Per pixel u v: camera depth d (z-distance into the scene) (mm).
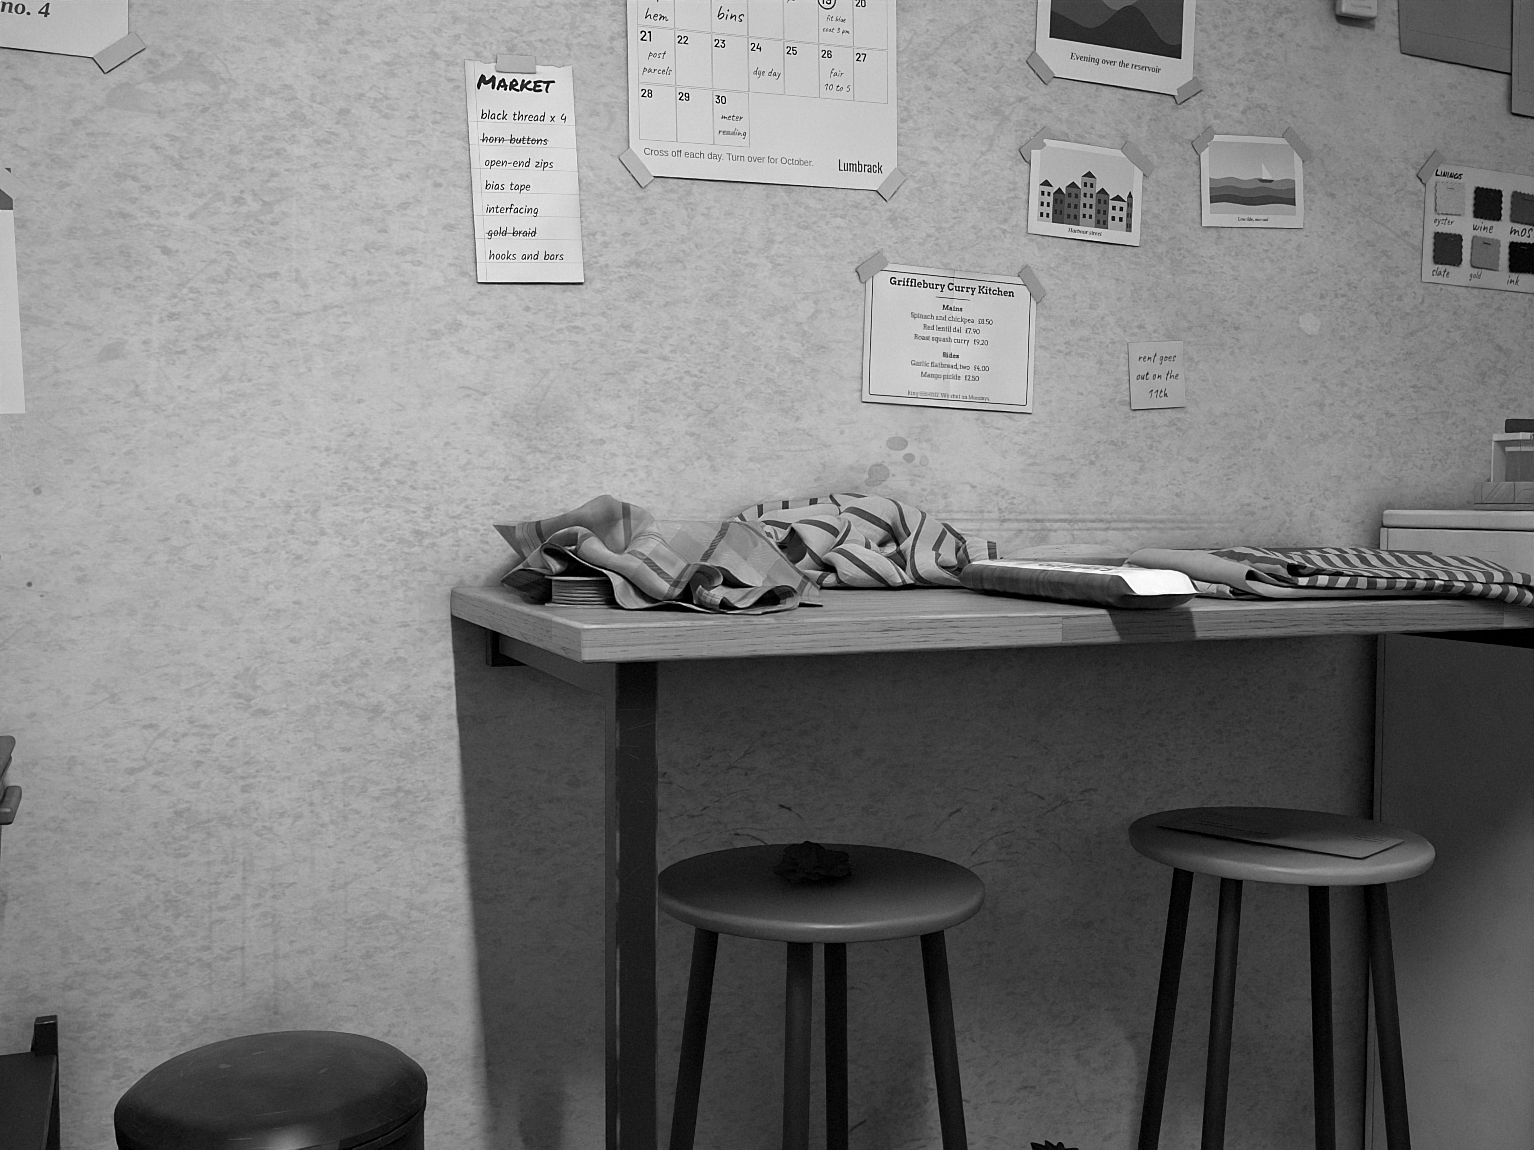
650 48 1542
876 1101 1701
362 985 1484
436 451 1485
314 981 1467
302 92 1422
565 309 1525
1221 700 1850
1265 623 1282
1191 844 1560
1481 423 1981
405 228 1463
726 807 1616
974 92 1683
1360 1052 1959
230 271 1407
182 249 1391
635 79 1538
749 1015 1639
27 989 1374
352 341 1450
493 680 1517
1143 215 1773
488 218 1490
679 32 1553
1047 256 1728
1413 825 1862
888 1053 1703
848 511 1544
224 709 1424
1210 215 1806
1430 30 1914
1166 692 1819
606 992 1141
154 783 1404
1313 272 1868
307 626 1448
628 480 1559
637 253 1550
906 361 1667
